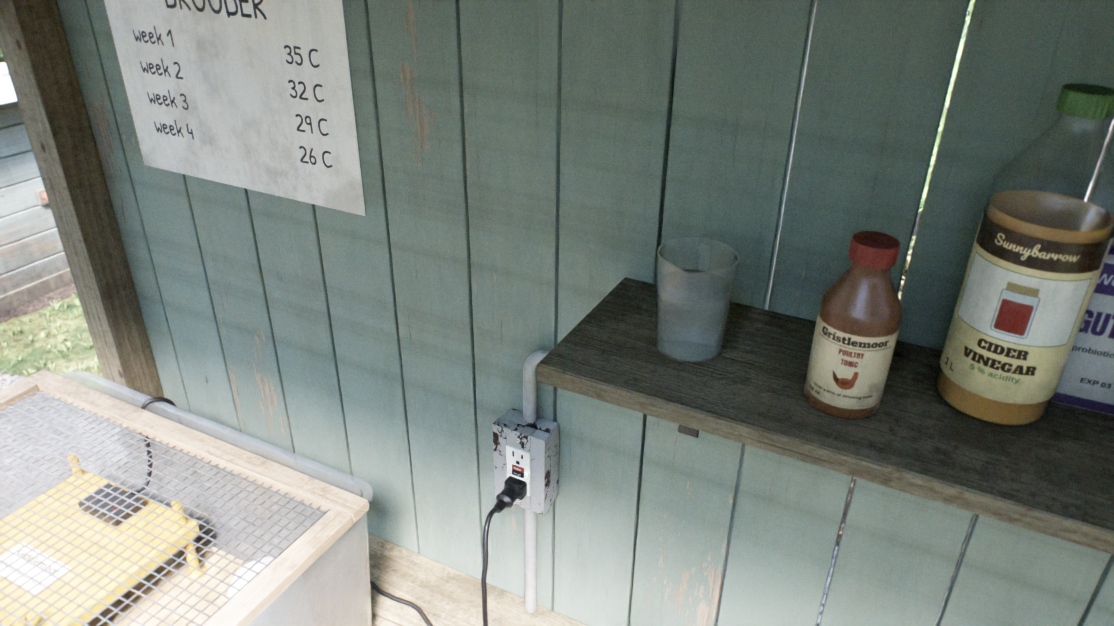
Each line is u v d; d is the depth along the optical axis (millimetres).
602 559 1076
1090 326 633
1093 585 775
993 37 620
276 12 927
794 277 779
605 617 1125
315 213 1047
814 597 939
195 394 1360
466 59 841
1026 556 794
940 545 833
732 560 972
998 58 625
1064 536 555
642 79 763
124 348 1313
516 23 797
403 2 846
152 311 1311
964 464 598
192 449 1046
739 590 988
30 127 1143
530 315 951
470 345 1017
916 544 846
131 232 1244
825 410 645
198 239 1180
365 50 895
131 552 1079
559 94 814
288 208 1060
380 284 1043
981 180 667
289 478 996
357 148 959
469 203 920
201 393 1350
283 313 1159
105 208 1225
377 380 1128
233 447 1047
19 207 3610
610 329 765
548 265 907
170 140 1107
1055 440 625
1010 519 568
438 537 1222
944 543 830
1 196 3530
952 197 683
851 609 922
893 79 665
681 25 725
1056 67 610
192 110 1061
